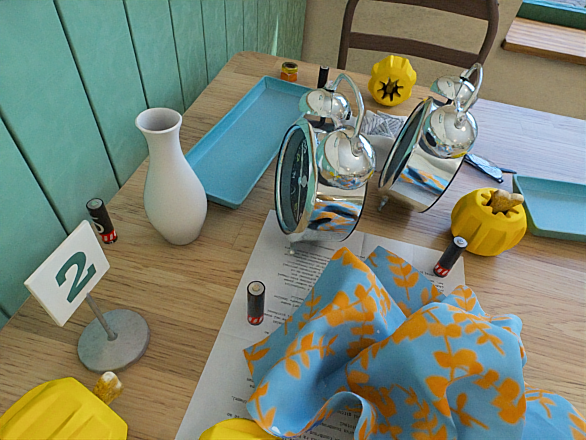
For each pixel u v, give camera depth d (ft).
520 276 1.249
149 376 0.924
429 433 0.713
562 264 1.303
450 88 1.173
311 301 0.996
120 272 1.111
